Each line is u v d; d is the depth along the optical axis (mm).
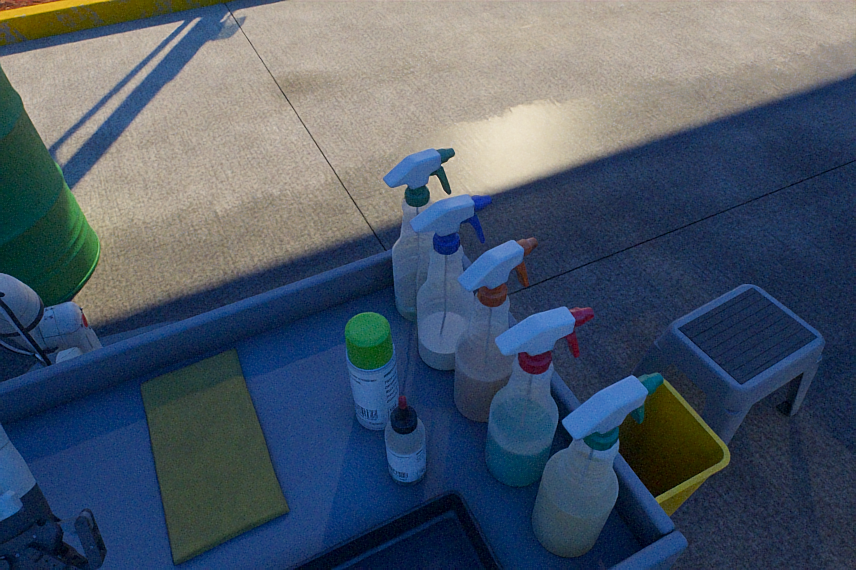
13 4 3539
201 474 843
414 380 953
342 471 850
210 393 933
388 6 3708
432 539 782
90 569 645
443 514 801
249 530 795
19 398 887
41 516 619
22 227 1848
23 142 1808
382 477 843
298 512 811
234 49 3339
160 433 888
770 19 3528
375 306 1059
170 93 3021
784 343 1516
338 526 798
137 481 843
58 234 1982
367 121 2825
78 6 3452
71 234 2044
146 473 851
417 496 824
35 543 621
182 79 3116
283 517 807
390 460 797
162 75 3147
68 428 901
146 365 955
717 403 1484
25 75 3164
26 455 872
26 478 617
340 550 742
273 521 803
